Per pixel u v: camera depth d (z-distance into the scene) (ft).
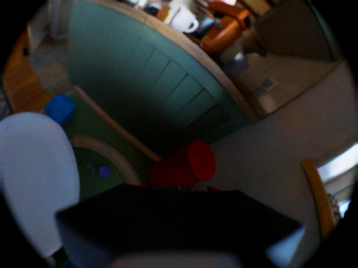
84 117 0.871
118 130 1.048
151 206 0.188
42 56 1.335
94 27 0.835
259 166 0.795
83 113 0.877
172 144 2.154
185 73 1.145
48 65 1.587
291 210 0.306
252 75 1.935
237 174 0.971
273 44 1.182
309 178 0.289
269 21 0.725
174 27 0.871
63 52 2.168
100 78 1.558
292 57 0.869
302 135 0.511
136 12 0.648
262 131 1.007
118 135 1.071
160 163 0.740
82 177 0.631
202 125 1.590
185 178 0.533
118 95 1.734
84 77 1.653
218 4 0.868
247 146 1.097
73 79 1.812
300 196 0.307
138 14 0.667
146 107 1.710
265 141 0.895
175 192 0.292
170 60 1.086
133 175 0.934
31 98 1.060
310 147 0.399
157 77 1.287
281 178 0.527
